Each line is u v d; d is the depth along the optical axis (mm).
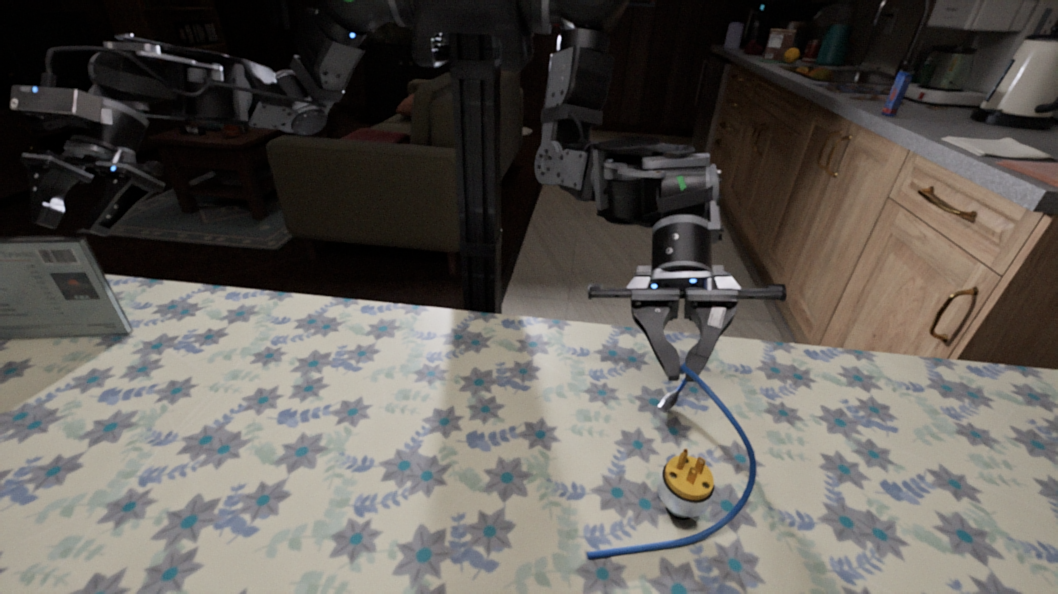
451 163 1953
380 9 608
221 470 400
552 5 583
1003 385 532
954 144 1104
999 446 456
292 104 718
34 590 317
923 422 479
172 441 423
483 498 388
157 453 412
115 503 371
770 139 2278
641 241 2693
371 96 4581
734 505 391
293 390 482
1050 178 874
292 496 382
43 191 533
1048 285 925
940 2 1537
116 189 508
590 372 523
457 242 2149
